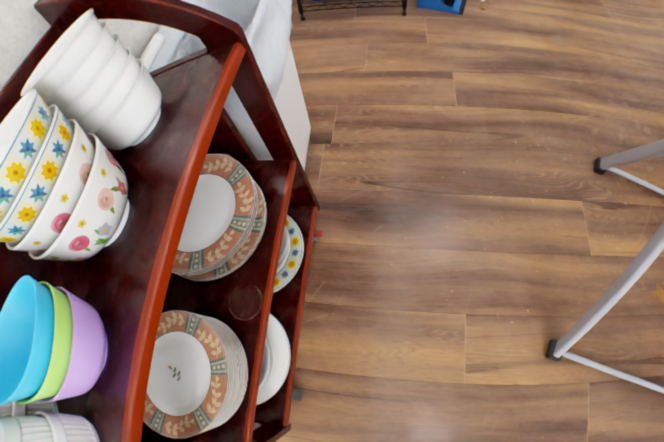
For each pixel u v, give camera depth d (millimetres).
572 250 867
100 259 334
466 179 1001
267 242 632
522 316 817
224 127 610
